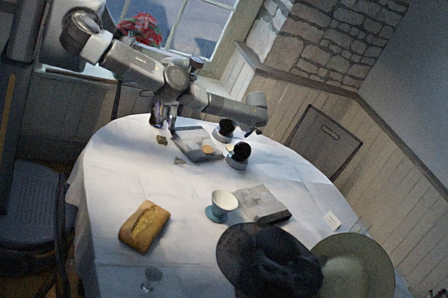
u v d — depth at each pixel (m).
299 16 2.676
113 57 1.368
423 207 2.560
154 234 1.438
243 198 1.844
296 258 1.299
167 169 1.834
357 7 2.762
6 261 1.852
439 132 2.580
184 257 1.472
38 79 2.323
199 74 3.093
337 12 2.743
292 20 2.681
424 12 2.772
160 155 1.894
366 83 3.180
